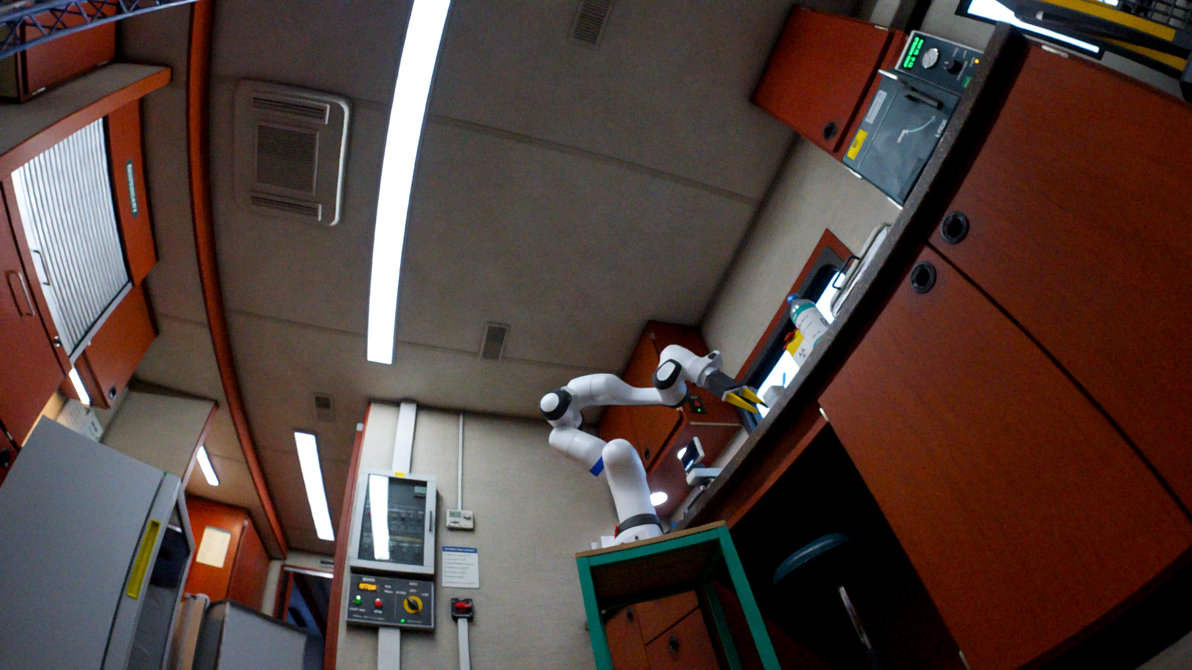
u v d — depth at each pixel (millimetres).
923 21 1537
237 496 2648
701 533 1072
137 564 617
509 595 1921
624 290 2486
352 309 2200
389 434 2407
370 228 1992
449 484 2308
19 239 728
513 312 2418
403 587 1707
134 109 1222
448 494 2256
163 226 1561
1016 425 602
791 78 1738
